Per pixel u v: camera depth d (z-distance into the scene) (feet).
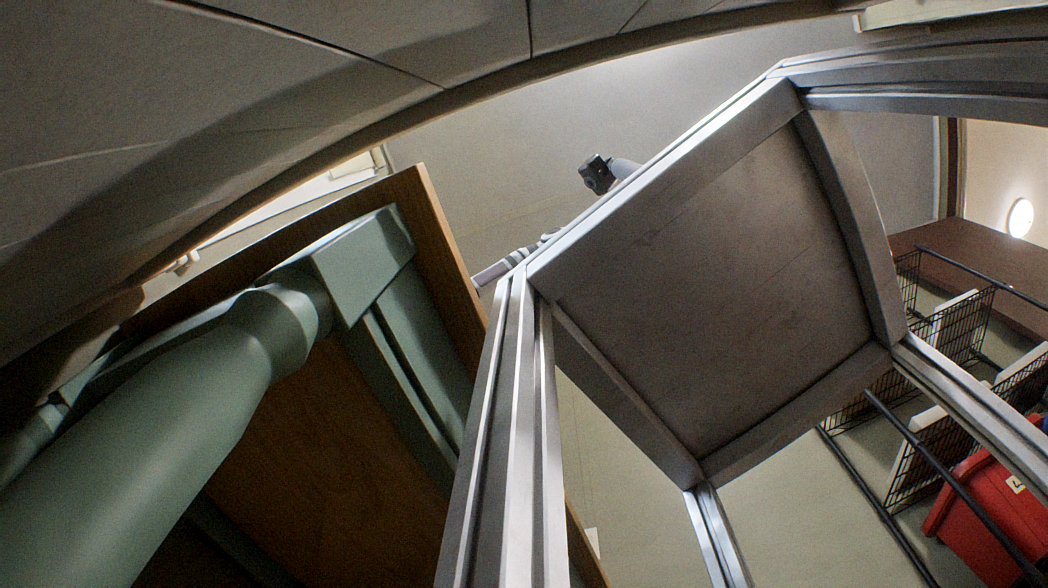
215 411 0.381
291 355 0.569
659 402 1.533
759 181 1.165
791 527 2.705
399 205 1.137
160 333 1.227
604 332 1.400
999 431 0.749
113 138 0.266
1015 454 0.667
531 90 5.215
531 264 1.262
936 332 2.813
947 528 1.710
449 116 5.368
